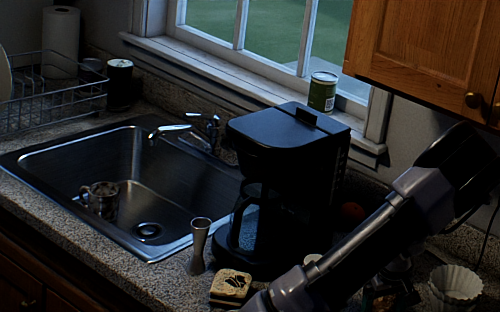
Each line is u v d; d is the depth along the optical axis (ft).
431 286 4.929
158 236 6.105
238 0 6.887
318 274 2.840
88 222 5.142
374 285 4.316
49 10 7.265
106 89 7.429
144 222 6.259
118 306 4.924
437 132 5.691
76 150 6.286
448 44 4.261
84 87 7.088
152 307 4.580
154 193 6.745
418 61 4.416
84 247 4.880
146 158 6.767
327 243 5.421
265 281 4.933
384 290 4.343
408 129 5.829
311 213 5.235
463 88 4.260
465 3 4.157
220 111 6.820
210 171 6.361
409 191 2.958
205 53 7.180
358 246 2.880
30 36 7.397
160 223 6.302
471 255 5.659
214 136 6.443
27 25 7.328
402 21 4.396
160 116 7.052
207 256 5.068
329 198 5.223
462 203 2.983
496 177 2.999
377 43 4.529
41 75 7.127
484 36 4.125
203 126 6.981
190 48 7.230
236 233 4.742
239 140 4.734
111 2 7.454
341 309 2.880
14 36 7.240
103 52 7.573
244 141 4.708
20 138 6.105
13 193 5.313
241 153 4.688
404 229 2.951
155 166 6.717
